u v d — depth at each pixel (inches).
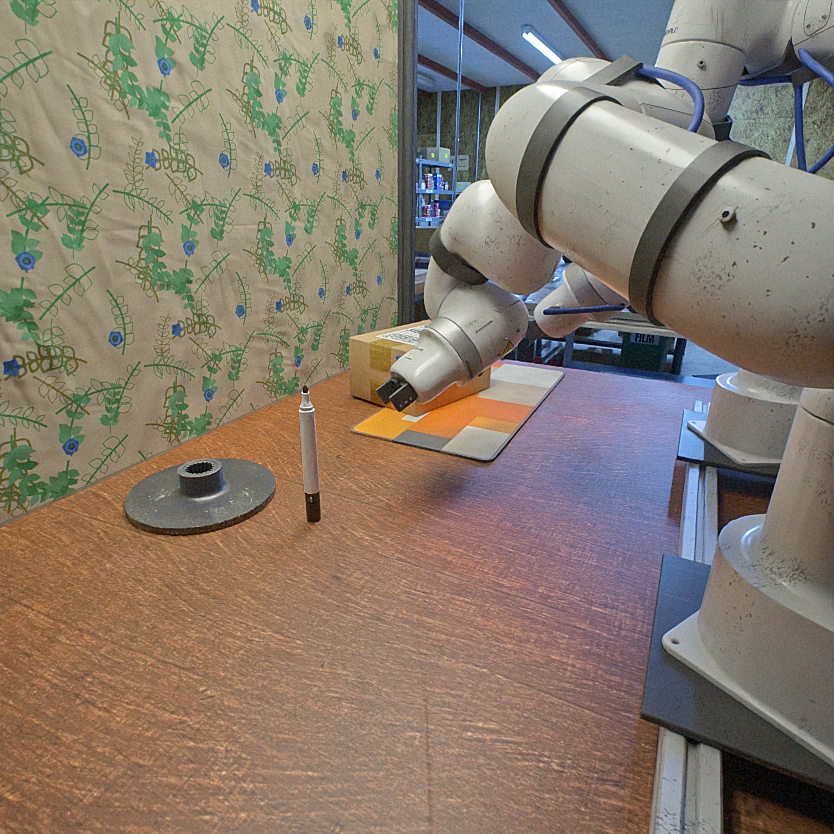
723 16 18.86
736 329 8.86
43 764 12.76
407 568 19.75
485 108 407.98
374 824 11.61
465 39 285.55
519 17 250.81
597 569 19.82
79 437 24.20
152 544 20.94
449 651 16.12
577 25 255.83
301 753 13.09
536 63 332.66
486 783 12.46
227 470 26.00
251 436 30.63
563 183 11.38
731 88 19.90
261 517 22.81
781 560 12.53
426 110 429.13
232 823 11.60
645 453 29.12
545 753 13.16
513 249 19.64
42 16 20.08
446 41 289.50
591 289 23.04
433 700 14.52
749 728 12.25
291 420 32.93
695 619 15.15
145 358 26.47
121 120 23.37
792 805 12.08
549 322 24.51
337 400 36.33
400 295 47.61
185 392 29.00
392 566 19.84
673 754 11.90
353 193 39.30
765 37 19.60
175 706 14.26
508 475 26.59
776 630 11.95
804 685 11.69
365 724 13.83
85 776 12.51
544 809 11.94
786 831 11.58
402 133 42.97
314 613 17.54
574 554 20.65
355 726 13.78
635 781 12.54
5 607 17.64
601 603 18.13
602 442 30.40
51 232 21.67
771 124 333.10
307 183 34.69
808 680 11.60
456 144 139.48
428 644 16.36
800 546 12.04
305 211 35.00
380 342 34.02
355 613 17.56
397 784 12.42
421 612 17.64
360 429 31.33
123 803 11.96
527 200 12.43
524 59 323.76
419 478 26.19
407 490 25.09
